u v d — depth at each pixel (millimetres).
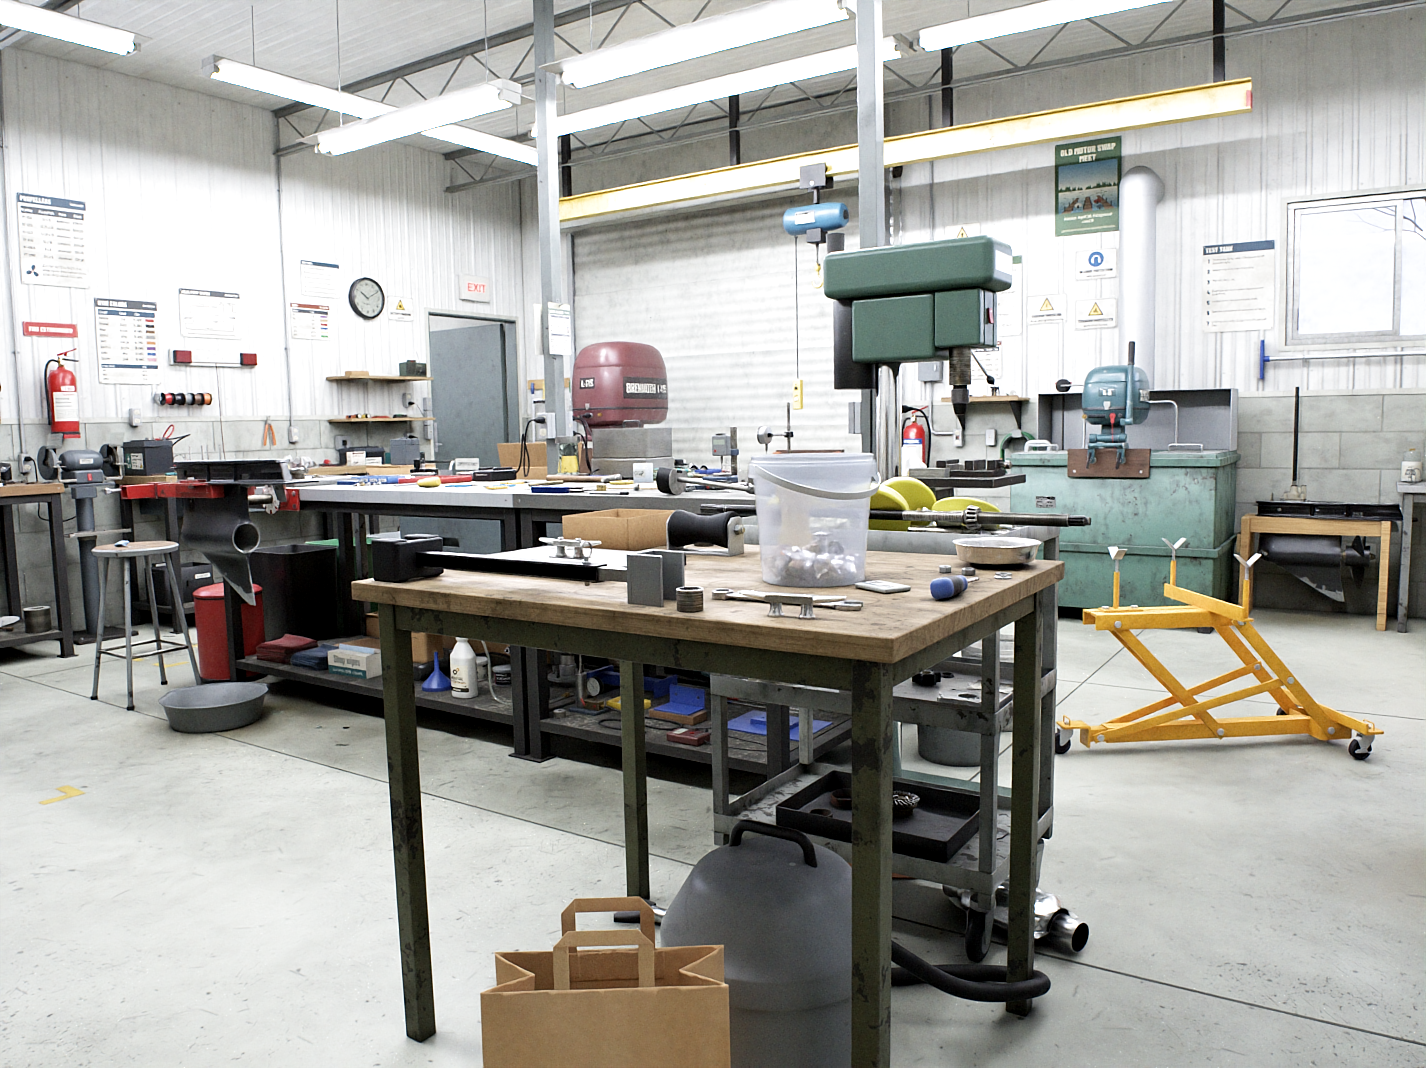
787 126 6981
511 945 2208
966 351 2755
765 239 7469
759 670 1361
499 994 1234
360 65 6032
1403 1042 1744
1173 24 5602
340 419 7215
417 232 7894
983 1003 1939
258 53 5770
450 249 8177
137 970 2102
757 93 6773
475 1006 1969
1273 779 3092
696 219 7776
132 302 6098
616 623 1446
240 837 2824
